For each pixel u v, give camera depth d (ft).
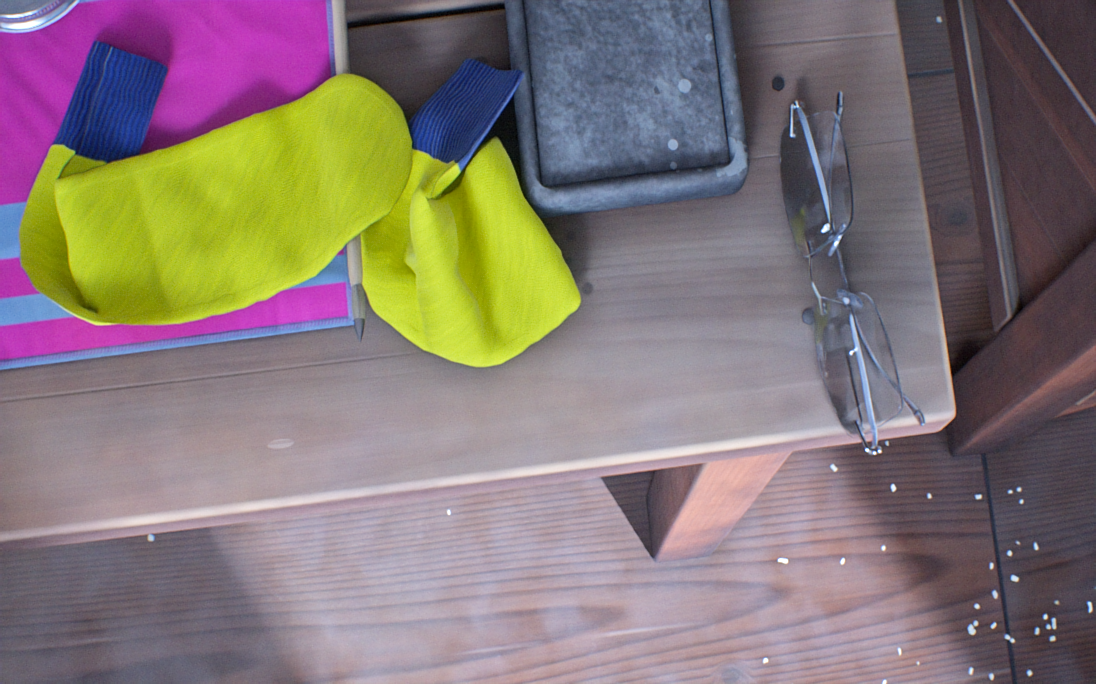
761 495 4.790
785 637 4.709
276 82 2.470
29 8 2.450
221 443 2.371
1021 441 4.818
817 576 4.743
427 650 4.706
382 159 2.379
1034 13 3.799
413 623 4.721
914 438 4.821
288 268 2.401
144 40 2.484
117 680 4.691
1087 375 3.812
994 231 4.156
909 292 2.412
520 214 2.349
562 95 2.412
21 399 2.384
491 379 2.388
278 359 2.395
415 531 4.773
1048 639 4.704
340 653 4.705
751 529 4.771
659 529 4.393
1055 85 3.704
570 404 2.381
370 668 4.696
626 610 4.726
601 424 2.375
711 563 4.752
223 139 2.428
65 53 2.481
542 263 2.355
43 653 4.706
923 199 2.442
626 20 2.436
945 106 5.023
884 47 2.487
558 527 4.774
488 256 2.393
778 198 2.440
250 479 2.361
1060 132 3.701
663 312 2.407
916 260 2.421
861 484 4.795
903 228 2.431
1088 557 4.750
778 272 2.418
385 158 2.381
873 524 4.772
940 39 5.066
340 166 2.380
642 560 4.754
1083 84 3.524
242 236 2.406
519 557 4.757
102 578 4.748
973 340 4.878
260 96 2.466
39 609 4.731
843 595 4.732
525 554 4.759
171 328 2.396
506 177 2.350
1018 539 4.761
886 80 2.476
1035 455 4.810
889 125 2.462
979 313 4.894
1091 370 3.757
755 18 2.496
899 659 4.695
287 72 2.473
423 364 2.393
